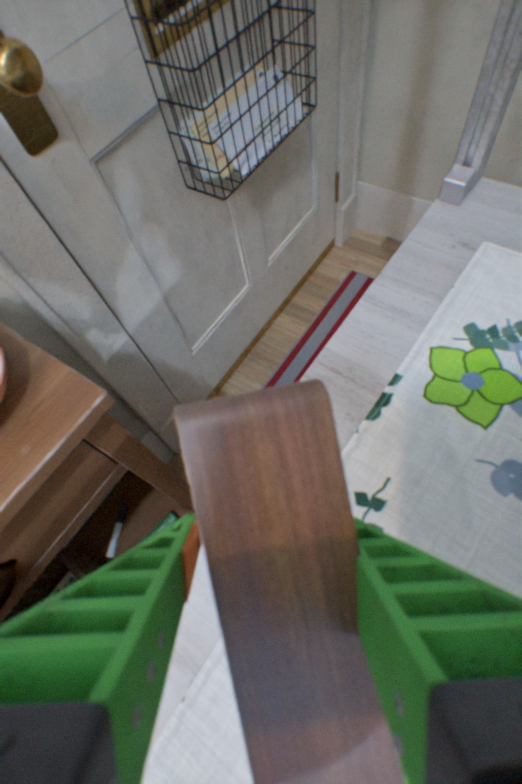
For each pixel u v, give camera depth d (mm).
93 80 572
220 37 712
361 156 1370
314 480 100
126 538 948
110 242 721
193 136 746
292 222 1247
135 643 71
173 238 862
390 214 1471
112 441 502
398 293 414
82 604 85
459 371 364
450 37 987
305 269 1454
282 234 1231
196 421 94
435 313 395
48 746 51
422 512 313
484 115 406
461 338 379
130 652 69
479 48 973
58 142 572
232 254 1065
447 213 456
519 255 414
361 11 989
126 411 982
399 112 1190
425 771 61
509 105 1028
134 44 596
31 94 468
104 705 58
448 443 335
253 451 96
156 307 899
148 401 1010
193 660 290
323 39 945
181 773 261
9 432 414
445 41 999
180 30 642
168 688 284
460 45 989
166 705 279
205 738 267
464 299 398
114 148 659
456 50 1001
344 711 102
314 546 100
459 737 52
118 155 670
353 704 102
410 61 1074
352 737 102
